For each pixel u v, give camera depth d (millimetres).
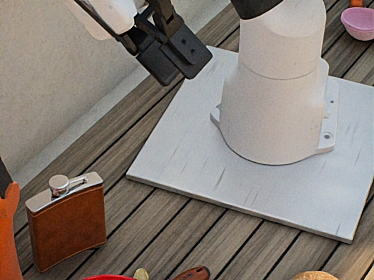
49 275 1166
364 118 1380
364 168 1301
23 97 1249
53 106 1321
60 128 1361
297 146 1296
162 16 773
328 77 1436
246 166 1300
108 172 1303
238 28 1561
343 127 1364
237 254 1198
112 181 1290
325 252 1202
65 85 1326
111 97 1432
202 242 1211
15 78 1216
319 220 1227
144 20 789
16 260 963
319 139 1308
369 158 1316
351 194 1264
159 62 860
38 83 1266
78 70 1340
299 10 1172
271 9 1166
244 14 1187
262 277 1170
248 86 1252
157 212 1249
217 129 1356
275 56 1196
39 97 1282
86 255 1191
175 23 790
